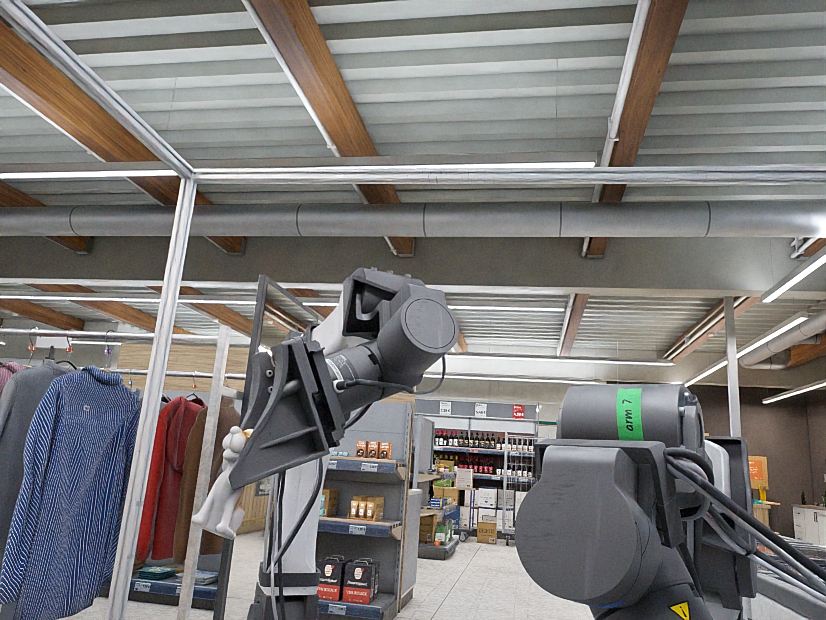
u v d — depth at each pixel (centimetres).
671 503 31.7
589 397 38.0
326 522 456.6
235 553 204.8
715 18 373.3
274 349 53.3
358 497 469.9
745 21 374.0
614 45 411.9
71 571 193.6
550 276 705.1
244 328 1265.6
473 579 656.3
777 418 1405.1
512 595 584.5
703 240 685.6
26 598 173.5
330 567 444.2
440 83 463.9
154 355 100.6
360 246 754.9
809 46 391.0
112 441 211.5
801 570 32.5
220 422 287.4
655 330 1154.2
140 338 206.6
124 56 449.9
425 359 54.0
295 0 364.7
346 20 411.9
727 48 399.7
